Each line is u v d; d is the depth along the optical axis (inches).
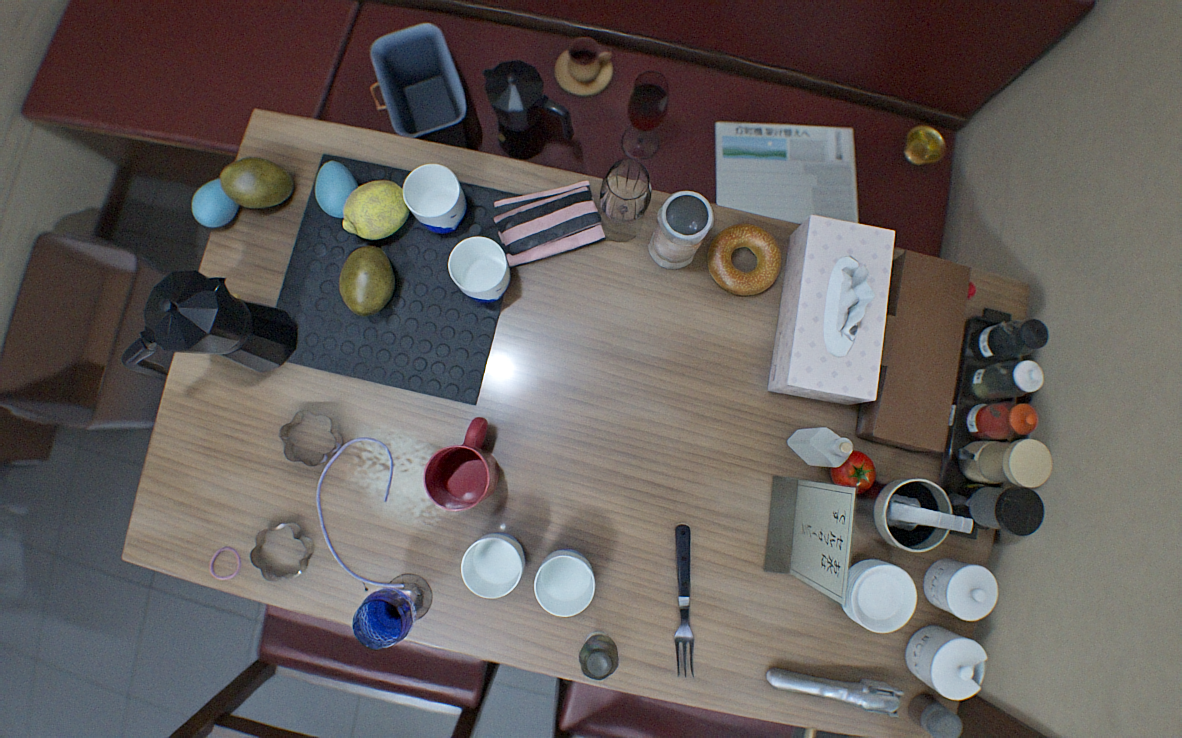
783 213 47.77
